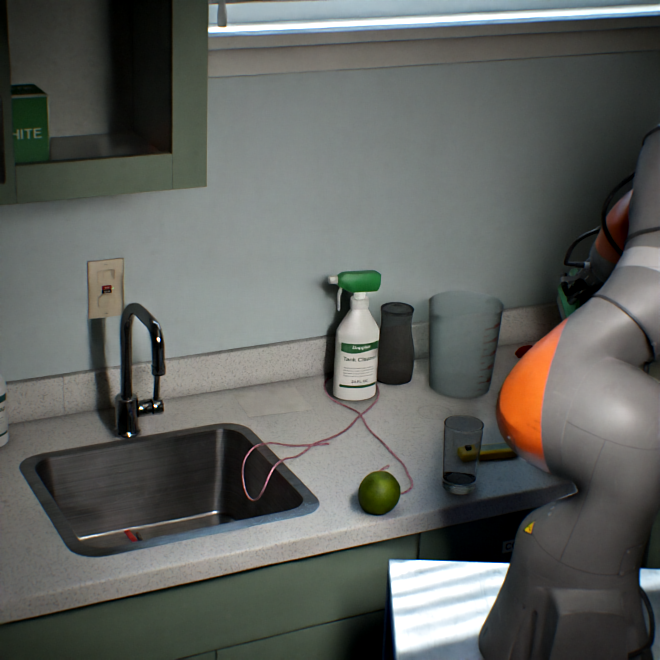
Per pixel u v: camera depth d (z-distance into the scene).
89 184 2.237
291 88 2.701
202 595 2.309
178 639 2.320
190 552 2.273
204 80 2.260
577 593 1.885
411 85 2.814
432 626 2.069
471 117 2.903
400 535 2.421
